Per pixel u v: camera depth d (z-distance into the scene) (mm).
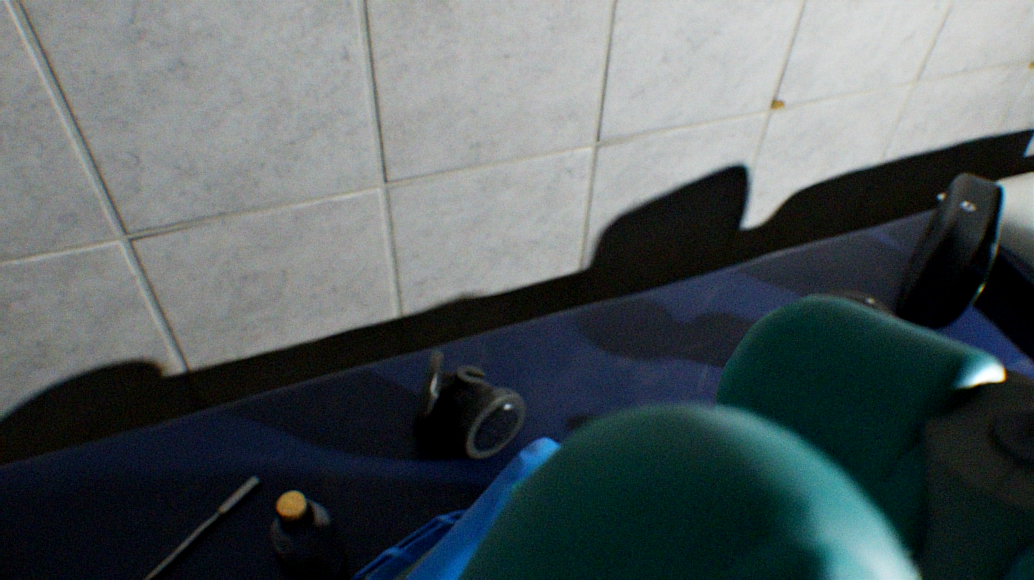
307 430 579
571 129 686
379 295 730
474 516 293
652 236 841
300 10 514
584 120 686
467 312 800
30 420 658
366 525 528
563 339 664
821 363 83
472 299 790
